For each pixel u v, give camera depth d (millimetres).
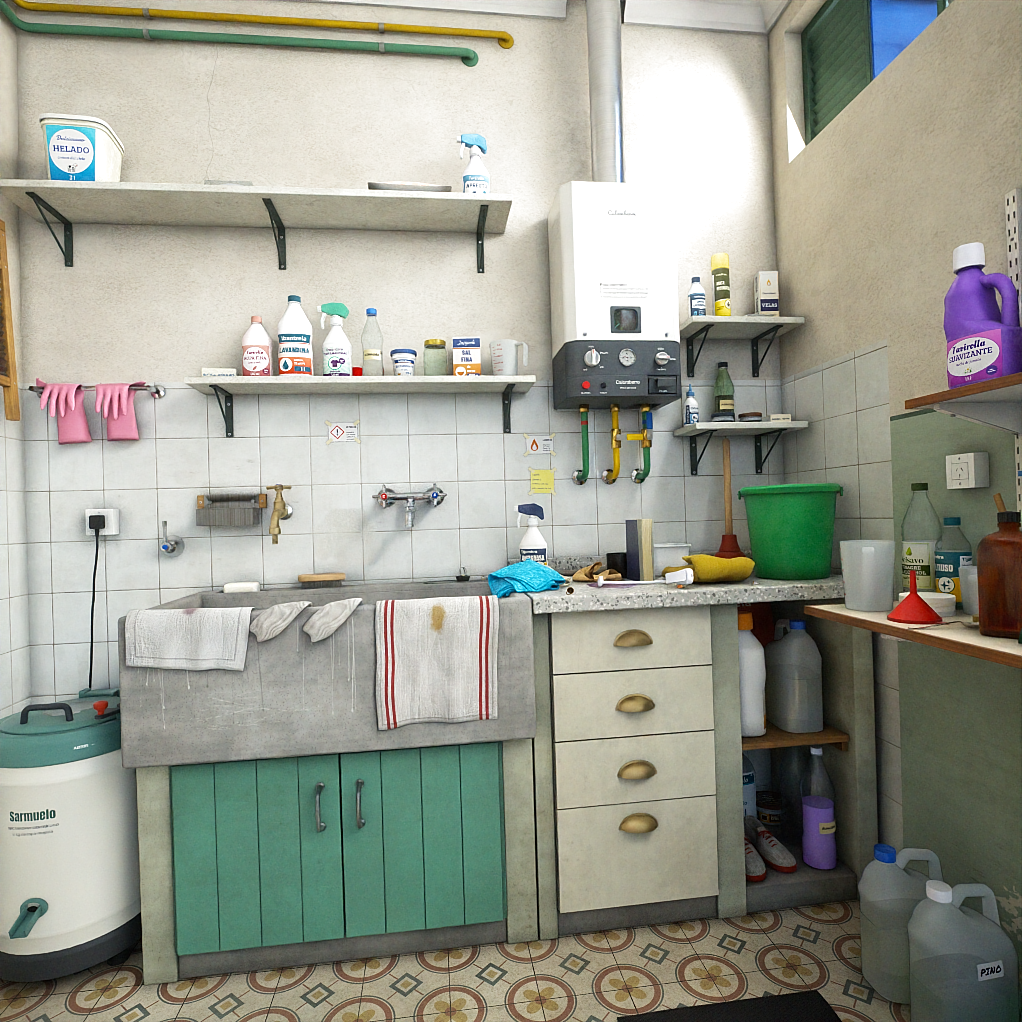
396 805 1545
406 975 1503
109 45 1925
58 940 1476
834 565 1932
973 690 1441
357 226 1991
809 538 1732
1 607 1763
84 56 1916
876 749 1768
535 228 2091
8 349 1746
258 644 1468
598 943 1596
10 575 1806
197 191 1748
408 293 2035
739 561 1711
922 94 1532
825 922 1646
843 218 1839
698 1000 1397
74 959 1485
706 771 1657
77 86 1912
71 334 1904
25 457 1884
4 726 1539
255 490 1969
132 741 1431
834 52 1960
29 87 1895
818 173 1948
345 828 1529
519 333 2081
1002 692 1366
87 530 1870
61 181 1700
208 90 1962
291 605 1474
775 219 2195
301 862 1515
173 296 1943
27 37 1895
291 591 1898
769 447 2189
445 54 2031
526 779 1611
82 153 1727
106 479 1913
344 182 2013
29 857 1465
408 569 2027
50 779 1476
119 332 1922
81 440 1850
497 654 1539
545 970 1506
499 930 1609
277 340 1982
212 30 1965
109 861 1545
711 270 2091
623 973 1488
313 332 1996
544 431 2088
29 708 1536
